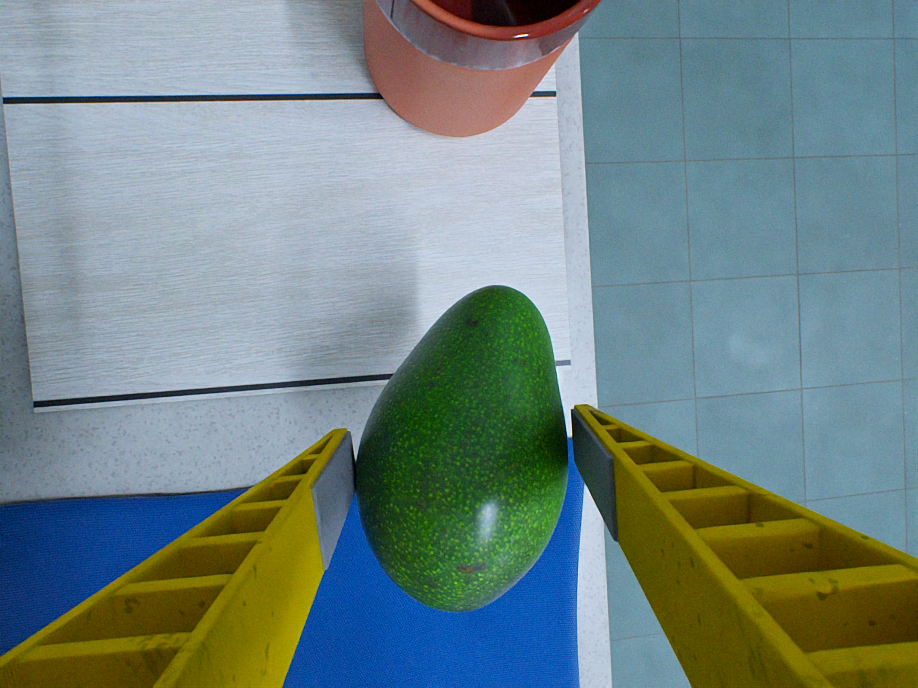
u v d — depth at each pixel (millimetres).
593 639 288
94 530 250
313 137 257
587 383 282
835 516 1300
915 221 1298
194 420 257
